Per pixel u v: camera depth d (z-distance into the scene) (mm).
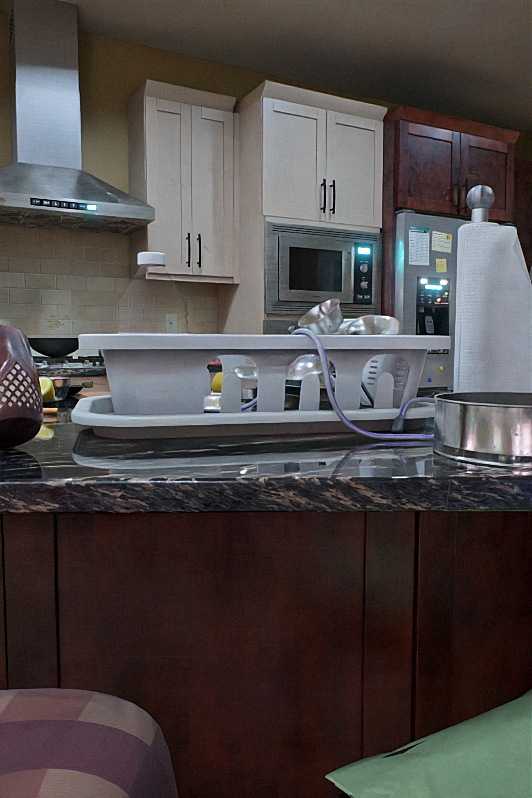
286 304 3346
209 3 3076
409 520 793
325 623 810
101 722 436
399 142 3498
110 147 3465
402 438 736
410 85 4046
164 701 813
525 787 558
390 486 529
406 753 611
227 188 3456
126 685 810
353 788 562
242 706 816
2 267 3248
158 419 715
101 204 2977
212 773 822
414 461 603
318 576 804
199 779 823
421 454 642
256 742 821
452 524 822
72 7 3081
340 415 728
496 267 948
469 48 3540
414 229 3527
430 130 3592
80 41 3352
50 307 3373
